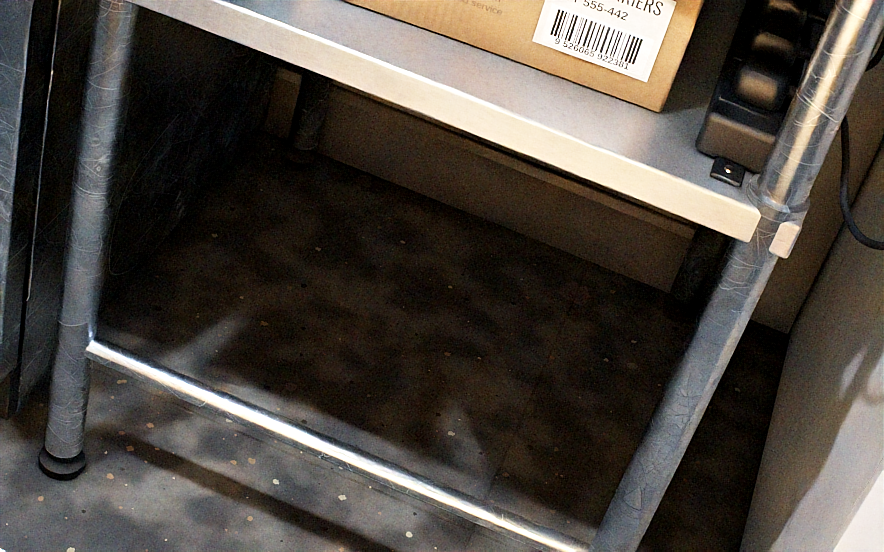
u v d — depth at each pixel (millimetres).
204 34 1612
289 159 1980
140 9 1185
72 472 1491
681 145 1134
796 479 1471
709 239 1856
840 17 1001
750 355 1919
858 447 1232
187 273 1779
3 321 1375
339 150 2013
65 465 1491
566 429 1733
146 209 1657
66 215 1426
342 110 1978
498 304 1875
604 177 1116
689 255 1885
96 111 1230
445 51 1154
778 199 1085
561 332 1863
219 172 1881
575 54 1148
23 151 1270
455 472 1639
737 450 1775
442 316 1832
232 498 1534
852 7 992
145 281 1751
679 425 1222
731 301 1143
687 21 1110
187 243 1820
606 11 1121
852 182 1824
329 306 1796
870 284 1496
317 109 1934
